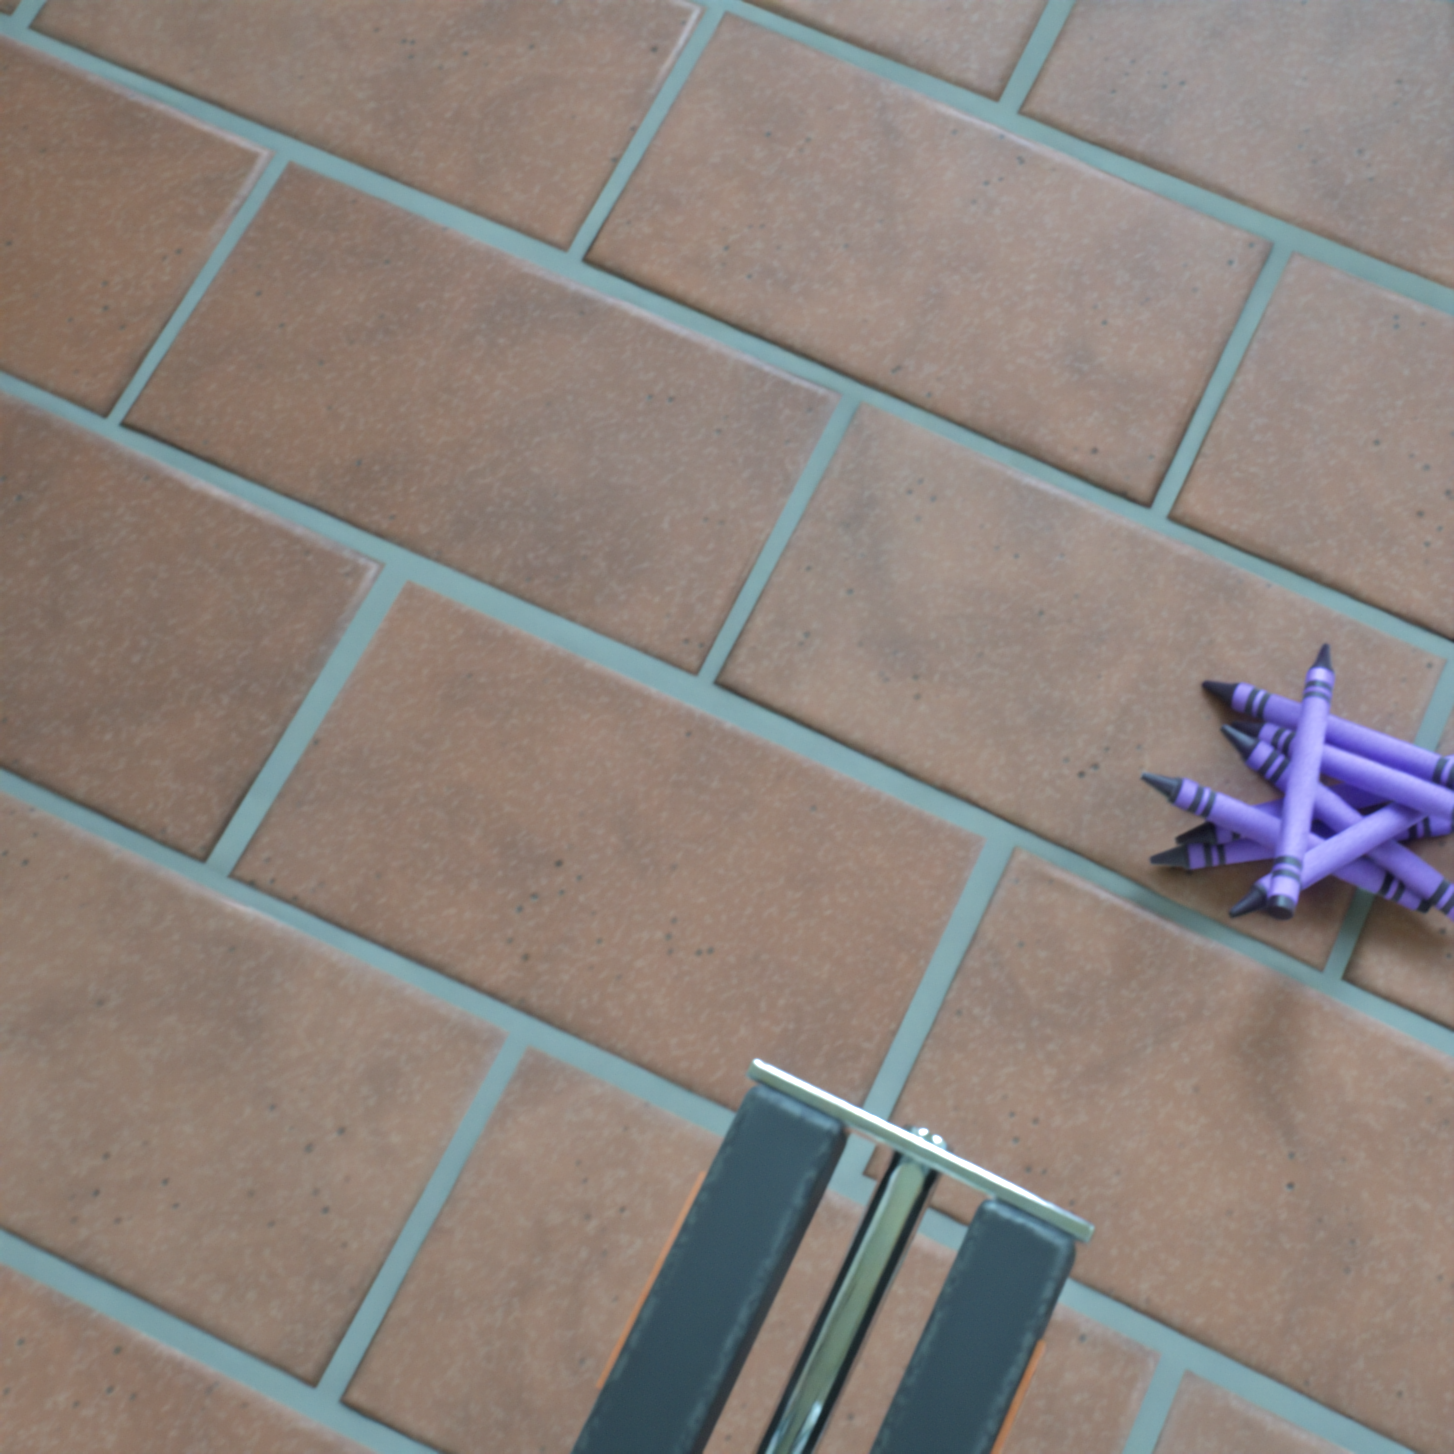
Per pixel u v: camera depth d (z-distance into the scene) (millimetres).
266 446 872
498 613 853
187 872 824
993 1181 581
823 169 906
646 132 914
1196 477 865
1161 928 813
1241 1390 768
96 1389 771
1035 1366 571
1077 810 826
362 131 913
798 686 841
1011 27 927
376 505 864
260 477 868
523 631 850
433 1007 807
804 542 858
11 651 848
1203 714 837
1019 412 873
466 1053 802
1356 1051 800
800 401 877
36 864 824
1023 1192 580
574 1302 776
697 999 807
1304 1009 804
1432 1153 790
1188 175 906
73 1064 802
